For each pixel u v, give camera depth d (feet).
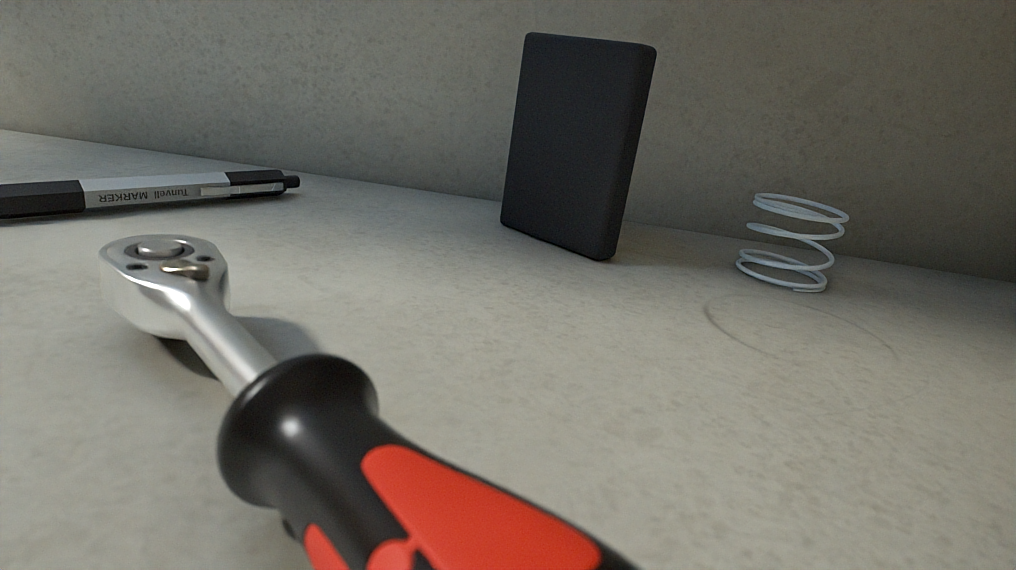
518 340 0.541
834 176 1.006
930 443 0.467
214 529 0.292
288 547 0.289
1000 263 1.037
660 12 0.936
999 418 0.524
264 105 1.031
